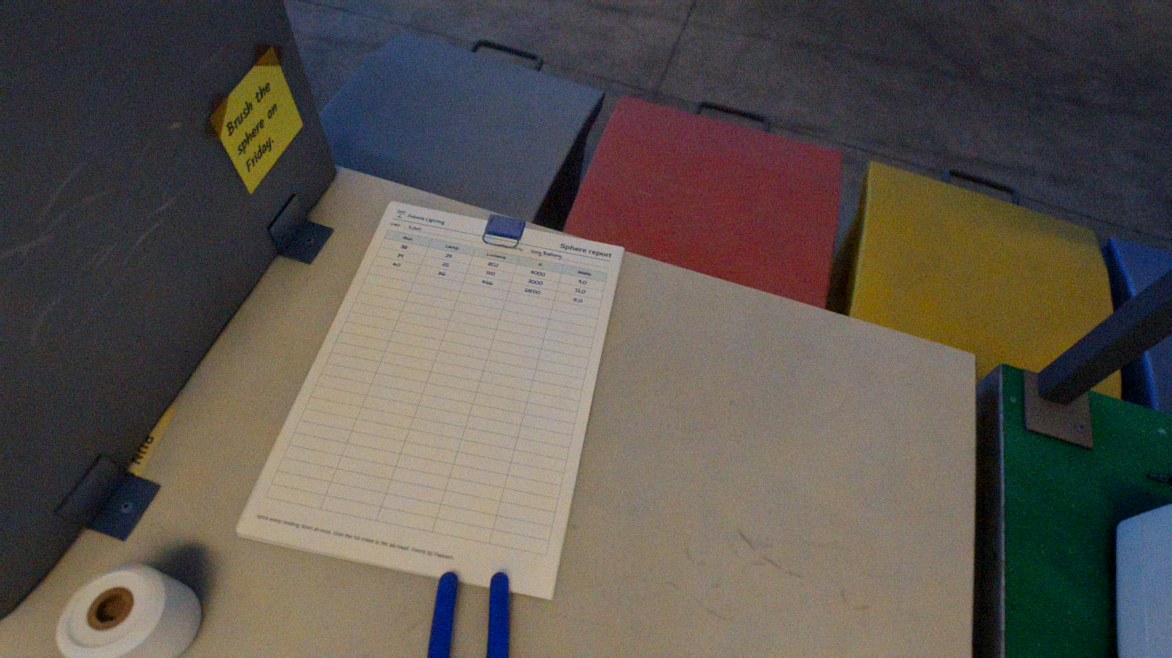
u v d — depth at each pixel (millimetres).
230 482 458
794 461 503
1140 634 429
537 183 915
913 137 1880
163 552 430
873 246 908
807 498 489
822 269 878
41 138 328
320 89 1772
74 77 335
